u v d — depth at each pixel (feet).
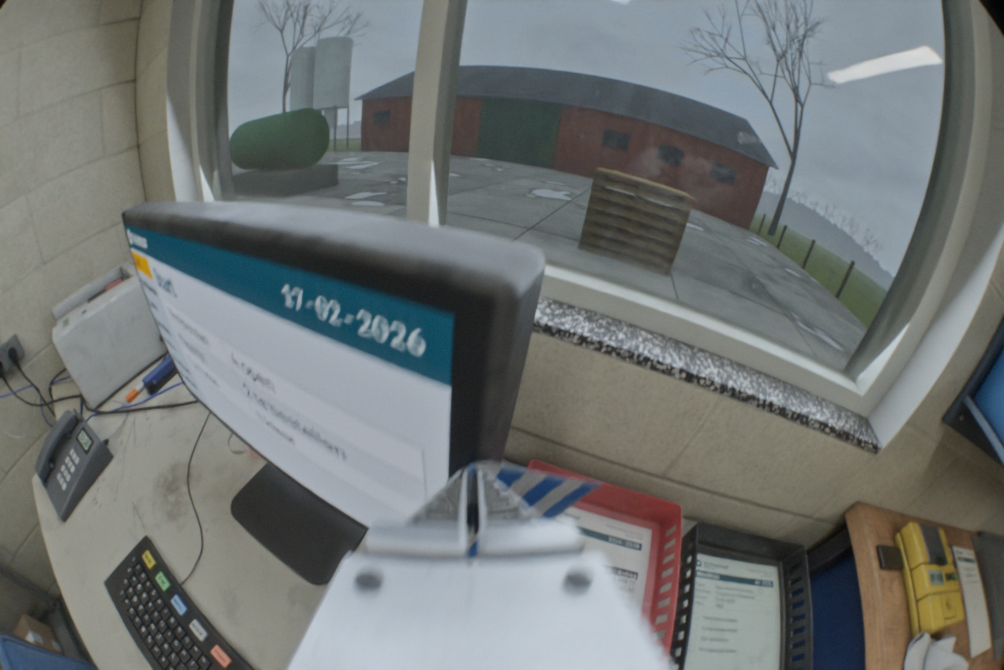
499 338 0.360
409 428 0.518
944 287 0.514
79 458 0.941
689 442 1.311
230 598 0.917
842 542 1.018
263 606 0.947
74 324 1.175
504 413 0.489
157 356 2.050
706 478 1.368
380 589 0.173
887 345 0.852
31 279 1.017
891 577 0.577
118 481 1.092
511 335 0.368
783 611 0.989
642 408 1.306
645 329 1.339
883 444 0.834
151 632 0.570
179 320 0.826
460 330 0.370
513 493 0.593
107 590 0.585
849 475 0.986
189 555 0.990
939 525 0.650
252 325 0.570
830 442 0.976
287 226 0.420
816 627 0.901
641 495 1.458
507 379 0.419
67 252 1.405
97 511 0.880
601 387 1.332
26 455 1.016
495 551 0.233
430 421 0.484
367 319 0.417
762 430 1.113
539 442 1.659
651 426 1.337
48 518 0.609
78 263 1.583
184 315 0.771
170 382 1.817
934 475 0.661
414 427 0.510
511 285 0.331
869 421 0.982
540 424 1.583
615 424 1.407
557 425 1.544
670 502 1.419
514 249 0.397
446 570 0.201
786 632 0.875
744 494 1.324
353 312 0.421
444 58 1.029
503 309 0.338
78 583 0.504
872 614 0.515
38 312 1.182
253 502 1.302
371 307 0.402
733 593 1.136
